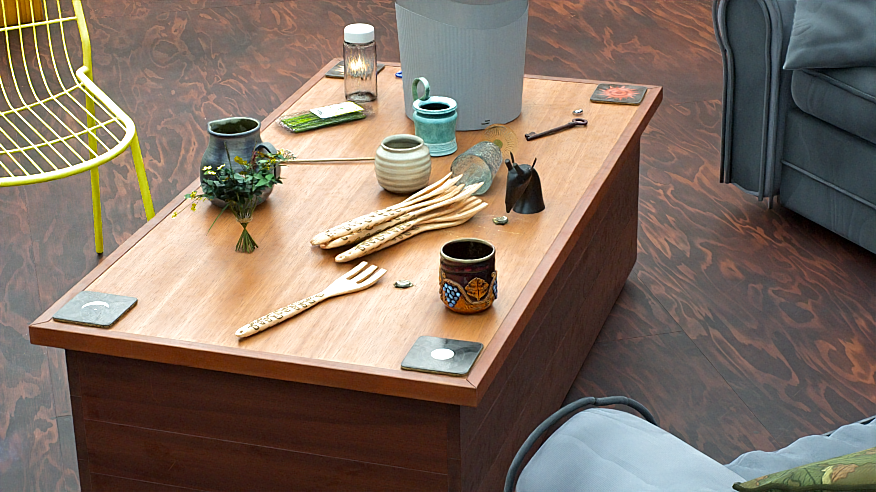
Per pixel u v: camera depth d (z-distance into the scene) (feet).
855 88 12.215
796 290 12.409
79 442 9.496
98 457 9.497
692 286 12.494
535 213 10.309
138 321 9.170
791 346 11.674
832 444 7.838
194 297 9.408
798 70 12.676
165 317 9.205
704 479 6.778
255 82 16.463
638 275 12.667
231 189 9.691
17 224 13.662
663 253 12.988
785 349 11.639
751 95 13.156
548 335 10.303
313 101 12.049
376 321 9.122
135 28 17.977
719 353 11.606
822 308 12.155
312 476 9.119
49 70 16.868
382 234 9.843
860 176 12.422
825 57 12.287
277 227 10.197
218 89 16.310
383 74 12.514
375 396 8.810
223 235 10.111
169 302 9.360
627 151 11.278
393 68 12.624
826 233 13.250
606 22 17.880
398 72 12.476
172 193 14.151
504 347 8.893
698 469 6.853
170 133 15.333
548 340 10.317
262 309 9.268
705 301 12.282
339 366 8.691
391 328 9.050
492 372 8.726
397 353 8.809
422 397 8.587
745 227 13.373
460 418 8.719
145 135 15.301
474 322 9.093
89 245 13.292
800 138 12.896
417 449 8.858
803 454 7.815
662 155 14.685
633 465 6.949
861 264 12.764
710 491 6.699
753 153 13.293
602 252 11.484
